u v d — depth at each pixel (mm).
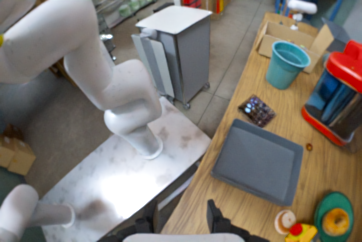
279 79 498
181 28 829
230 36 2157
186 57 1057
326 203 302
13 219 224
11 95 2771
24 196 307
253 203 376
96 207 561
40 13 110
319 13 1070
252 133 470
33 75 159
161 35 913
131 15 3112
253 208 369
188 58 1084
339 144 353
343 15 589
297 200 348
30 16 108
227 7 2832
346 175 332
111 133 1585
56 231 516
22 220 245
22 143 1596
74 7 127
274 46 468
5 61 112
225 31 2252
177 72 1155
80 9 133
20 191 311
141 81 304
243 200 386
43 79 2596
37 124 1917
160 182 582
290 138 443
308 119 437
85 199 583
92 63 235
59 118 1863
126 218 529
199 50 1131
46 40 130
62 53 163
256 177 406
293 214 326
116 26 3075
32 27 112
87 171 648
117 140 703
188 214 393
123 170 627
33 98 2327
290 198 327
